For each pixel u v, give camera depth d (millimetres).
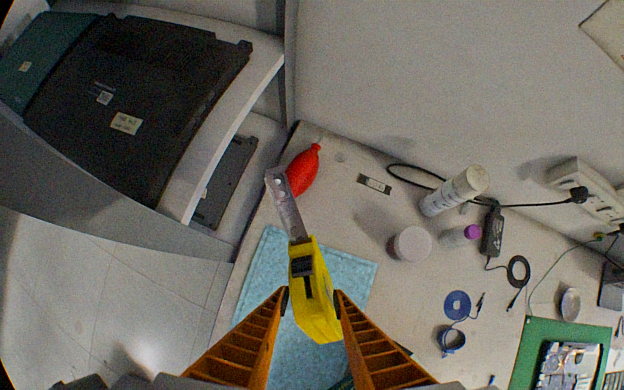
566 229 683
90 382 505
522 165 484
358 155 576
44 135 153
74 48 189
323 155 551
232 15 312
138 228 155
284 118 565
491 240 584
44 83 164
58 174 67
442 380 478
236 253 478
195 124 253
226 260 425
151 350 788
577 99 297
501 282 593
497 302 574
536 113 353
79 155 176
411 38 306
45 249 641
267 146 558
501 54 285
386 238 540
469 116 411
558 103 319
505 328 560
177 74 246
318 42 346
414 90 395
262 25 328
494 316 561
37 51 150
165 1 278
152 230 177
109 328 724
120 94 213
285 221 146
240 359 68
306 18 307
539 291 621
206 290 985
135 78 224
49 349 473
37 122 147
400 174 594
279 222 483
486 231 600
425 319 511
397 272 525
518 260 624
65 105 174
